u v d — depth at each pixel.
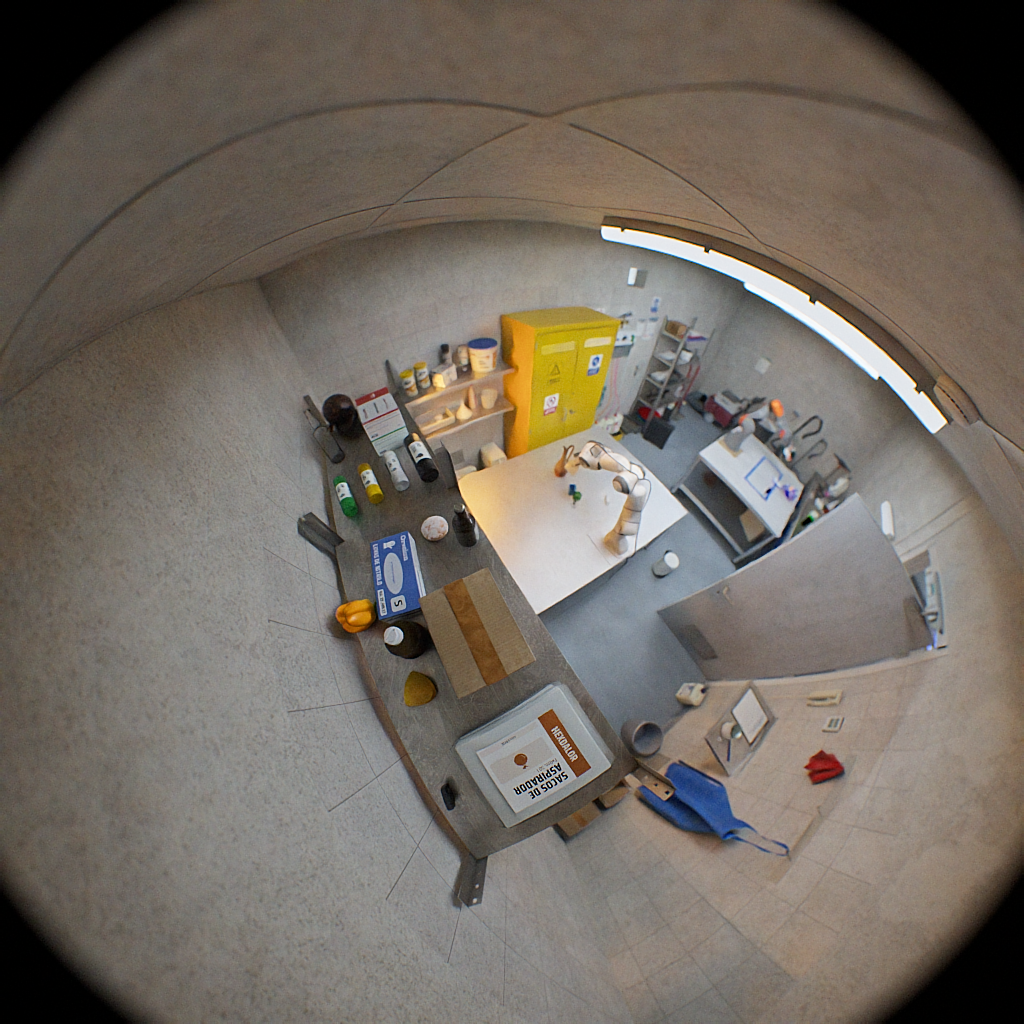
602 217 0.588
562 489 2.110
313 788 0.221
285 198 0.098
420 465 0.904
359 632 0.637
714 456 2.399
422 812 0.388
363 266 0.928
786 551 0.943
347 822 0.219
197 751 0.105
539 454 2.319
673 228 0.402
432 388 1.658
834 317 0.206
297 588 0.507
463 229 0.986
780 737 0.725
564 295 1.679
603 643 2.205
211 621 0.229
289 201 0.110
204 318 0.293
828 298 0.192
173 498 0.215
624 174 0.146
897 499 0.799
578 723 0.458
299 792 0.195
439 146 0.094
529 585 1.706
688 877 0.358
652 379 3.010
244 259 0.242
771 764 0.626
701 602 1.701
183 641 0.166
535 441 2.370
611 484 2.137
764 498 2.107
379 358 1.452
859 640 0.561
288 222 0.178
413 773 0.484
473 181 0.234
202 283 0.202
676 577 2.499
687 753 1.231
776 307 2.057
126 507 0.123
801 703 0.780
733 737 0.856
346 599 0.743
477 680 0.467
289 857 0.099
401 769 0.456
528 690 0.569
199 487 0.283
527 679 0.583
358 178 0.126
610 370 2.717
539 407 2.031
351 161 0.081
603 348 1.804
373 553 0.684
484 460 2.698
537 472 2.207
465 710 0.545
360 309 1.128
